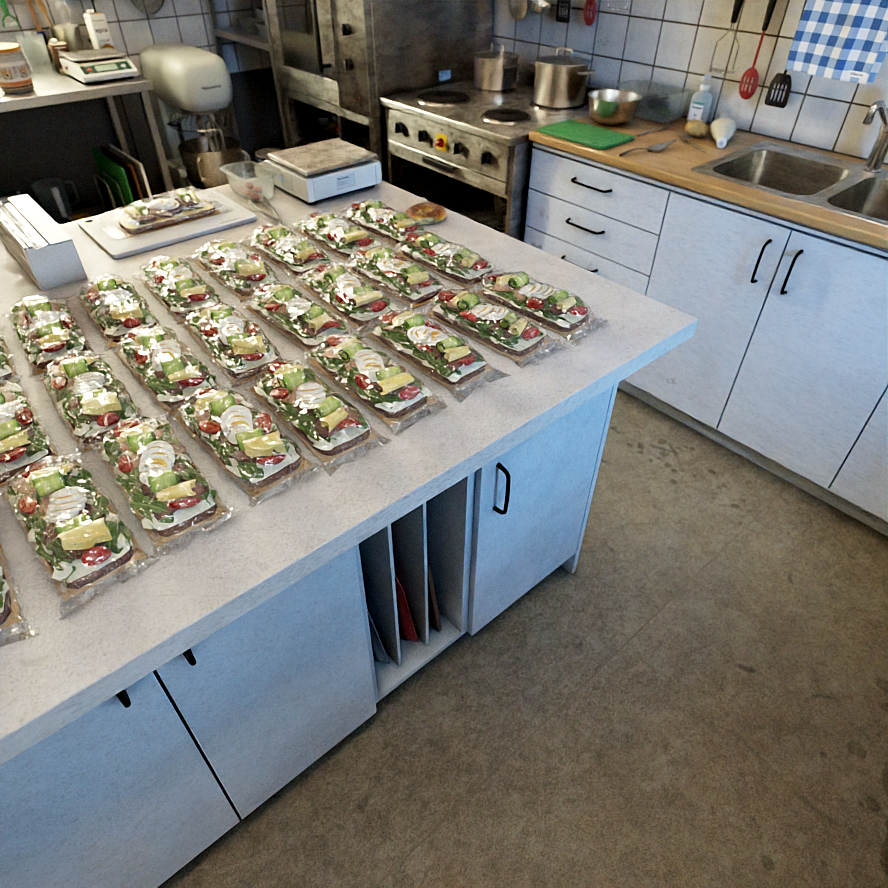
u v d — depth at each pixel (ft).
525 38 9.351
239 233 5.027
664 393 7.756
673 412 8.062
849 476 6.418
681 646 5.624
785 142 7.261
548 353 3.737
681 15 7.581
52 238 4.234
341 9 8.547
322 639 3.780
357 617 3.922
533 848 4.420
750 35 7.121
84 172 11.313
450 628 5.306
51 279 4.276
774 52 7.016
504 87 9.084
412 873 4.301
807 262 5.838
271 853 4.384
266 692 3.664
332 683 4.129
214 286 4.343
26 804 2.828
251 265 4.253
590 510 6.865
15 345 3.758
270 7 9.762
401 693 5.272
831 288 5.777
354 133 10.552
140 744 3.145
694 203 6.419
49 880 3.204
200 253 4.741
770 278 6.161
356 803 4.630
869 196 6.451
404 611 4.732
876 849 4.431
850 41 5.608
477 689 5.303
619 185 6.985
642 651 5.583
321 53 9.049
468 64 9.735
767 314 6.339
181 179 11.795
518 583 5.412
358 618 3.936
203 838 4.022
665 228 6.785
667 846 4.435
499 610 5.432
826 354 6.067
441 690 5.294
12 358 3.653
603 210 7.284
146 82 9.409
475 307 3.901
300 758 4.357
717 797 4.680
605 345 3.809
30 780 2.771
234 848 4.405
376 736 5.000
